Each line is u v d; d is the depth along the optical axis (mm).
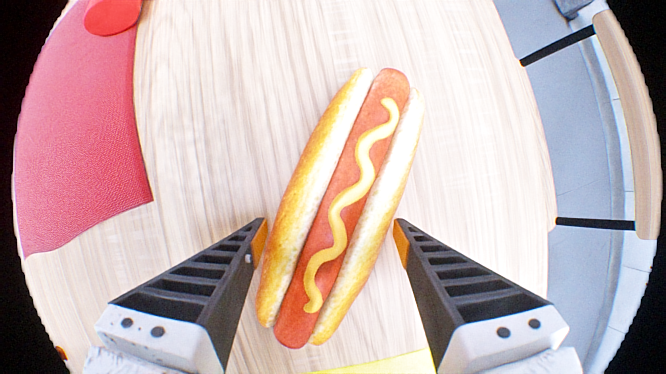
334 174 135
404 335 180
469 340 62
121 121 164
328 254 125
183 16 169
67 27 154
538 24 978
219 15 171
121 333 55
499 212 184
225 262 106
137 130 168
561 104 982
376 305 179
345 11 177
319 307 126
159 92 169
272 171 174
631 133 254
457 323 68
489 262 184
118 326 57
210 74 171
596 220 384
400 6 179
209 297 79
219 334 75
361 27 177
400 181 138
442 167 181
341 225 126
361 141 125
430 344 85
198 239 171
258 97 173
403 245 127
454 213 182
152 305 77
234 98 172
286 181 175
